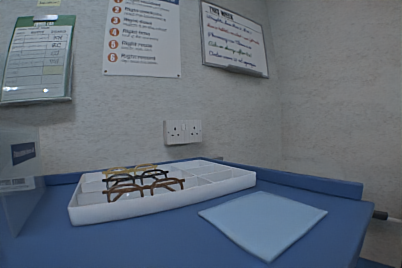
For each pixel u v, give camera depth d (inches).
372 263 18.54
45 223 7.37
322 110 32.39
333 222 6.82
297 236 6.00
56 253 5.22
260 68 36.78
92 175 15.61
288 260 5.12
